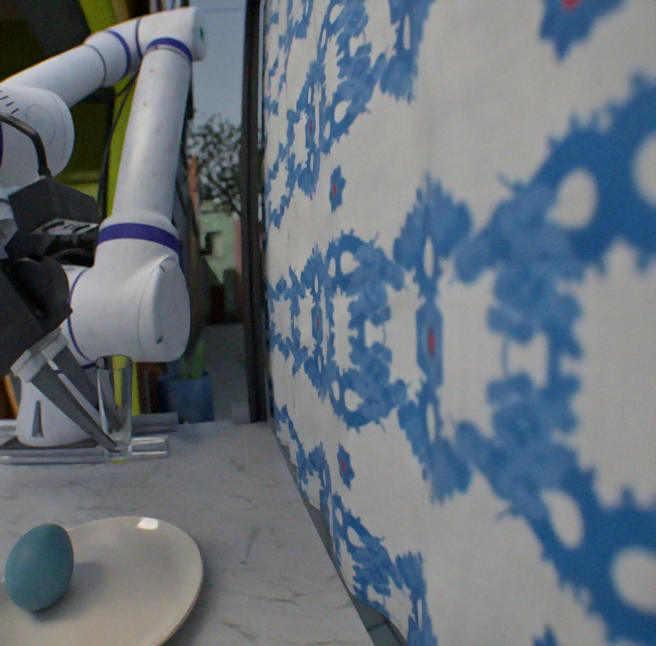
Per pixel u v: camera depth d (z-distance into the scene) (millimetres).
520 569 102
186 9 580
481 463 119
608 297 70
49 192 165
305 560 297
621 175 61
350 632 210
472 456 122
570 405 87
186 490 426
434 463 152
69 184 2807
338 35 232
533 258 101
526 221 102
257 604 239
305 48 359
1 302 178
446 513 133
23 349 190
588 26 61
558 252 91
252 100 697
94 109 2853
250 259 713
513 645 99
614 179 64
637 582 54
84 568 242
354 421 240
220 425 697
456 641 123
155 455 518
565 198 85
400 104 184
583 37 64
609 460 67
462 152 120
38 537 201
